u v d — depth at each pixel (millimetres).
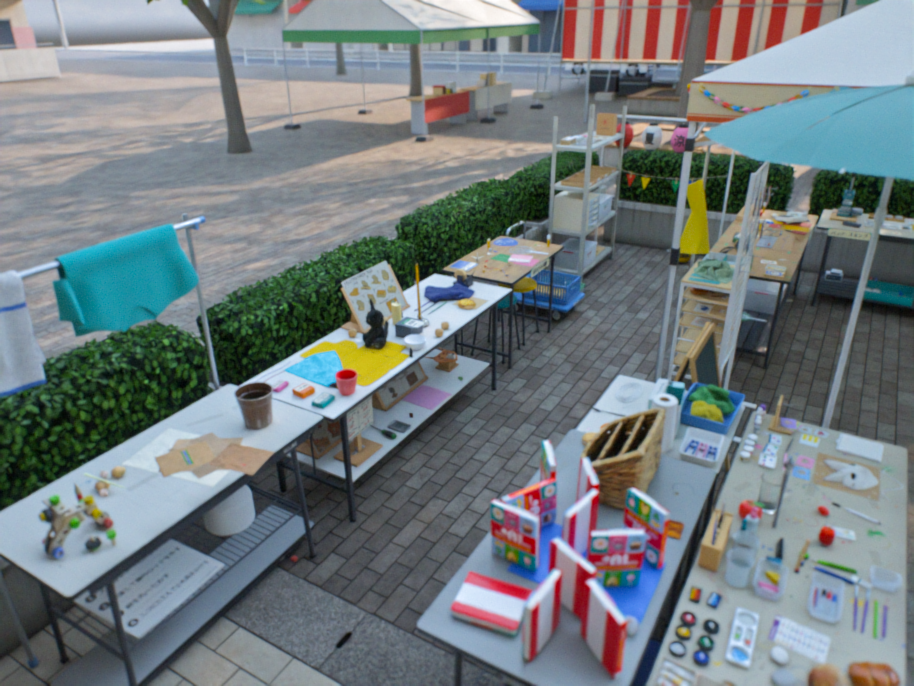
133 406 3126
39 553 2279
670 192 7108
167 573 2780
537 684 1810
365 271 4005
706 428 2934
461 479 3804
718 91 3487
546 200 6715
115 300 2635
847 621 2028
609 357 5090
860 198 6238
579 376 4837
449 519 3503
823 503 2507
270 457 2765
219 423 2982
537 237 6693
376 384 3353
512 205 6093
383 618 2944
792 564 2237
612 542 2023
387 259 4636
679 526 2332
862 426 4213
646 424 2616
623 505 2409
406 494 3688
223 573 2787
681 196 3796
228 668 2728
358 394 3269
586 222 6158
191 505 2489
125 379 3069
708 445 2842
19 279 2311
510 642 1931
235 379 3815
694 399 3063
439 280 4624
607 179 6414
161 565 2821
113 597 2307
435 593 3061
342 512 3565
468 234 5526
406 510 3571
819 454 2778
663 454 2795
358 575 3166
